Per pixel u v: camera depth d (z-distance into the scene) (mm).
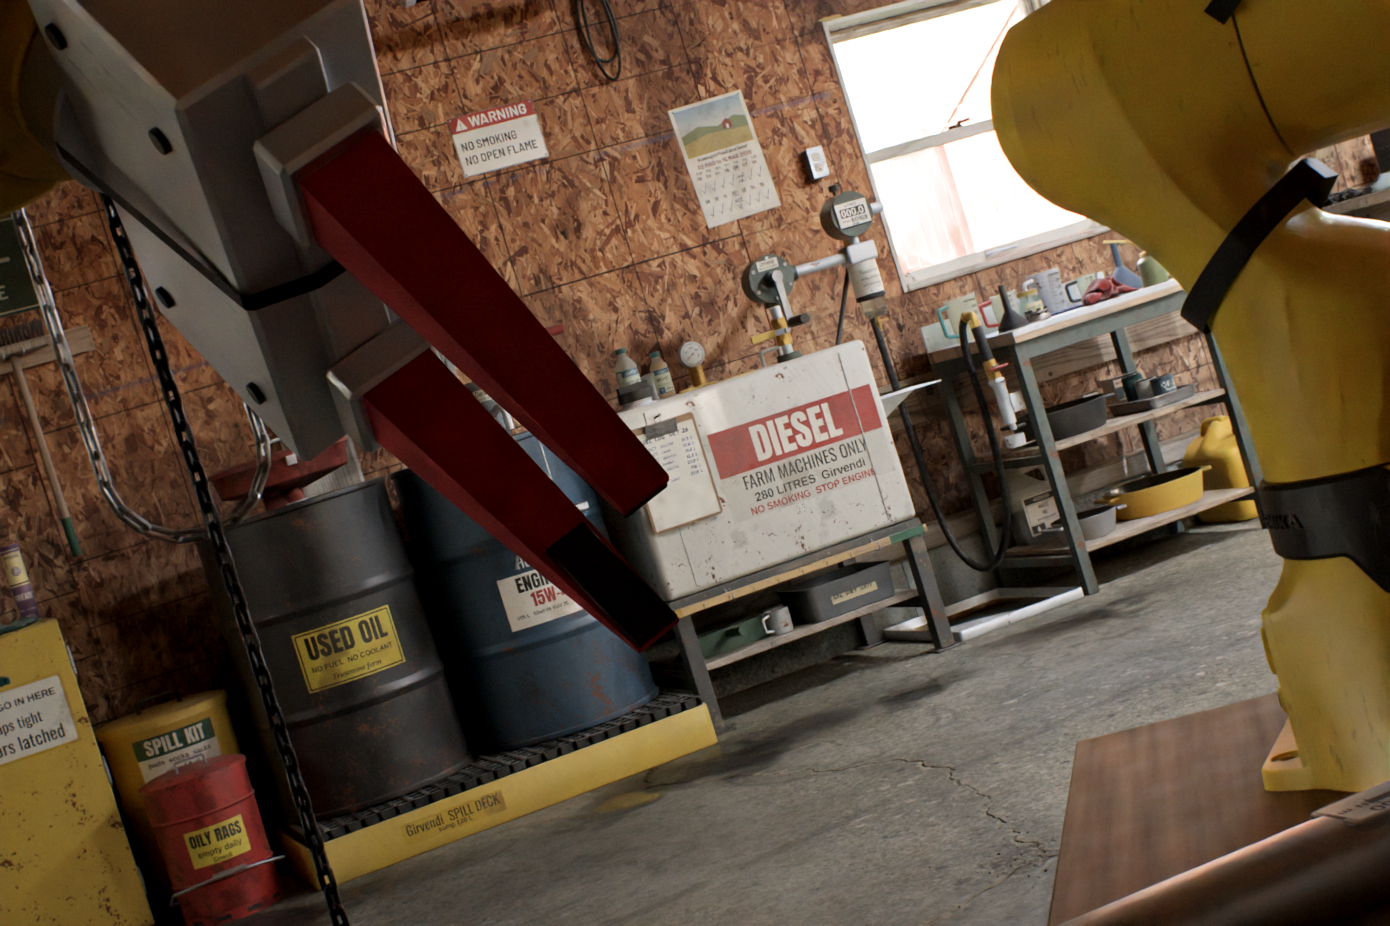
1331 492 902
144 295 1451
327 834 5637
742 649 6282
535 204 6834
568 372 408
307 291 466
